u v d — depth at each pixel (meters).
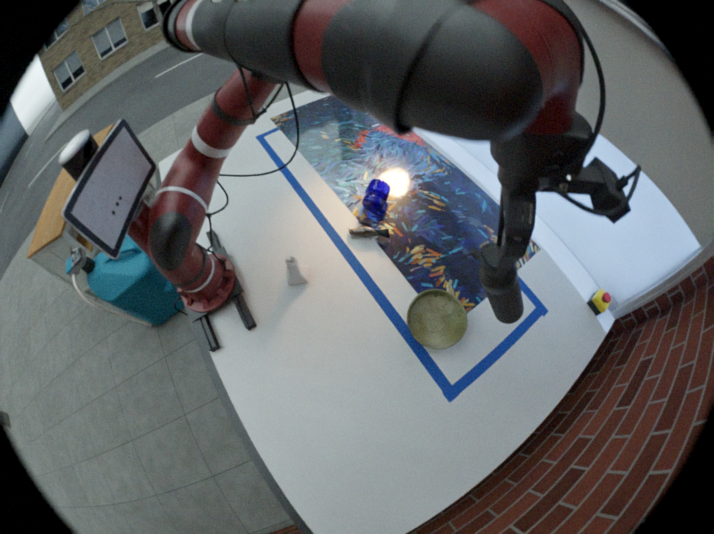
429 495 0.563
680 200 0.353
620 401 0.486
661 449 0.189
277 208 0.986
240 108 0.437
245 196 1.022
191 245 0.560
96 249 1.440
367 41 0.097
